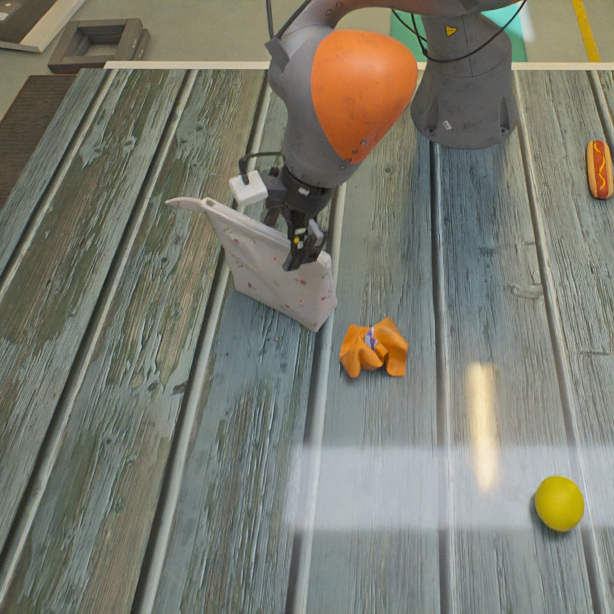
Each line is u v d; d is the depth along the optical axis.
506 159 1.208
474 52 1.059
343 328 0.963
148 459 0.831
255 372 0.914
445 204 1.131
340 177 0.713
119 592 0.731
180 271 1.028
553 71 1.390
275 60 0.643
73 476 0.815
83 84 1.339
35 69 2.435
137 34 2.473
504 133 1.237
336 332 0.958
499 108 1.204
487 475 0.823
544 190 1.156
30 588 0.732
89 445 0.842
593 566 0.755
